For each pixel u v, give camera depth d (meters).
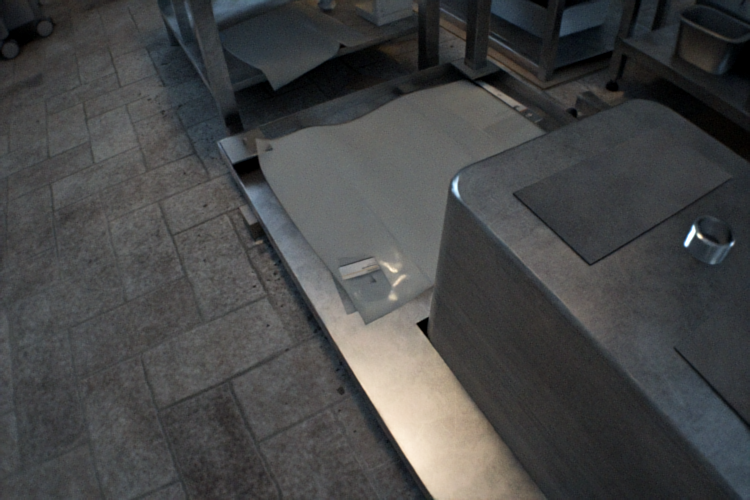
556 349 0.484
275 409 0.767
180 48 1.606
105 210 1.093
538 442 0.583
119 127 1.315
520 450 0.634
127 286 0.943
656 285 0.462
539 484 0.618
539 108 1.174
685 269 0.472
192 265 0.969
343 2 1.394
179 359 0.833
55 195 1.144
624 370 0.408
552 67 1.294
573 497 0.550
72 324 0.890
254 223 0.979
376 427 0.740
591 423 0.471
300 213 0.982
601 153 0.591
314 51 1.192
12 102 1.492
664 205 0.529
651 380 0.399
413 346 0.778
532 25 1.423
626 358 0.415
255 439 0.736
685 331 0.427
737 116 0.970
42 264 0.996
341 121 1.177
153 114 1.342
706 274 0.466
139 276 0.958
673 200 0.533
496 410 0.657
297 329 0.862
